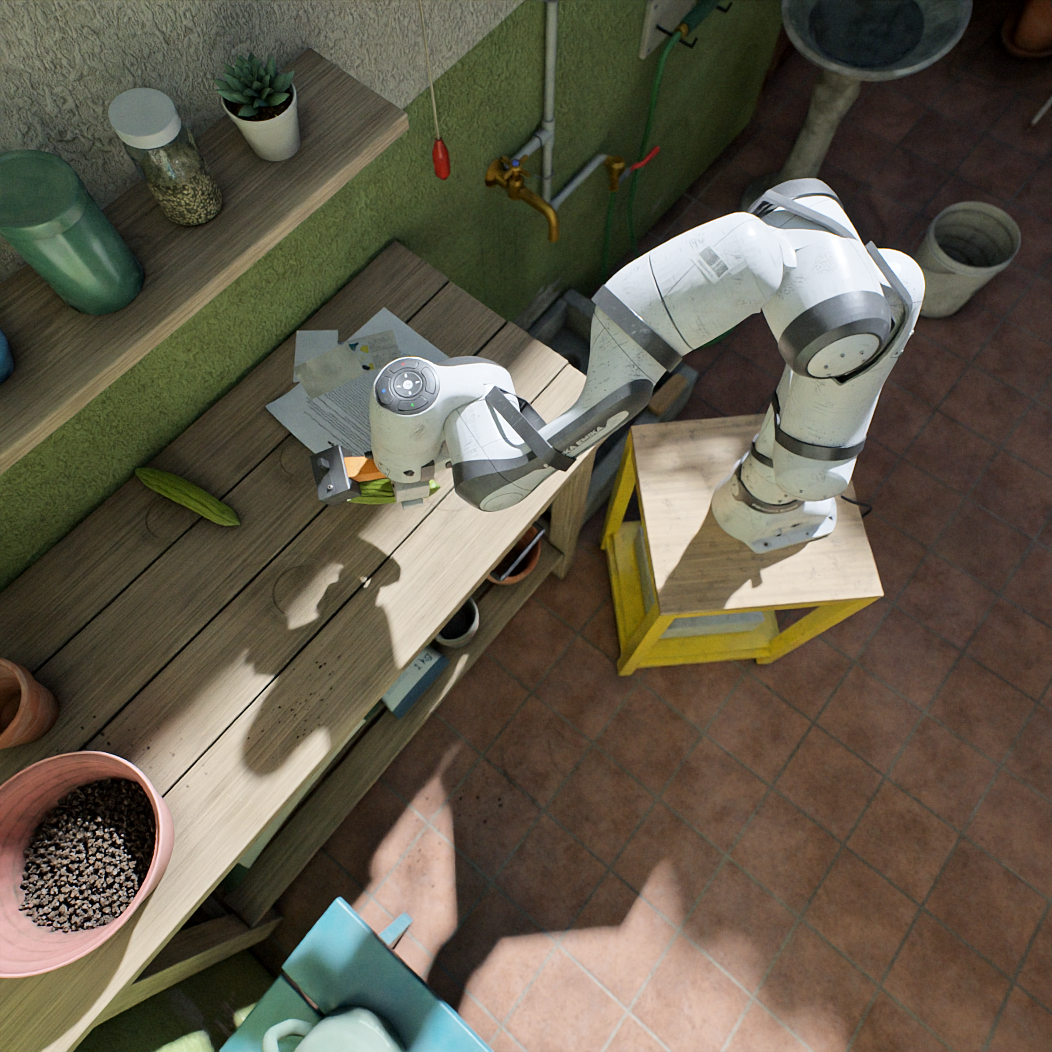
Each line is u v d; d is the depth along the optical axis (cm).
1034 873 180.2
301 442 122.8
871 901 177.6
